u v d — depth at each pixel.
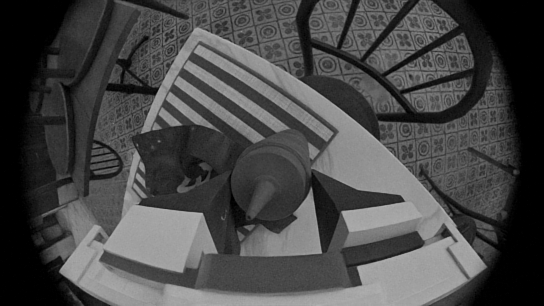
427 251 0.050
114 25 0.292
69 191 1.511
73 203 1.844
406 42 0.770
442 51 0.714
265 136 0.277
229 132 0.286
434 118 0.276
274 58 0.950
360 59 0.342
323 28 0.862
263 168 0.106
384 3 0.735
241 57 0.263
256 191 0.093
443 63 0.732
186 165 0.265
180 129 0.298
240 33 0.949
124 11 0.280
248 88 0.268
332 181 0.101
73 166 0.433
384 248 0.057
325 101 0.255
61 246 1.943
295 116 0.264
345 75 0.901
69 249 2.197
